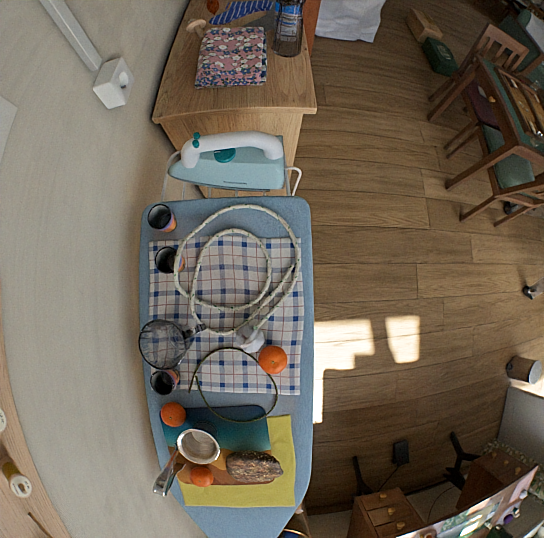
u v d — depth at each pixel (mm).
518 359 1322
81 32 214
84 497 255
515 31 1172
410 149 1465
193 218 541
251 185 536
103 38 291
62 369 304
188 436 475
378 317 1397
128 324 548
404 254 1421
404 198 1441
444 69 1456
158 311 529
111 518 296
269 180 515
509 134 797
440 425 1363
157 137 671
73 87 271
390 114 1481
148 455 535
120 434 435
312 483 1329
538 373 1140
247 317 532
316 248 1412
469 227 1444
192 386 521
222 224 542
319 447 1347
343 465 1340
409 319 1399
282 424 519
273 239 541
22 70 151
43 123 232
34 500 144
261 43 554
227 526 496
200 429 459
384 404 1369
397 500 844
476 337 1401
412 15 1426
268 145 445
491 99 810
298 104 596
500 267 1434
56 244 310
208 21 617
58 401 278
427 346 1392
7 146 178
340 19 1271
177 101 591
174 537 516
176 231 539
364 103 1479
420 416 1366
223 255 538
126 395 496
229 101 593
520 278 1435
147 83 536
